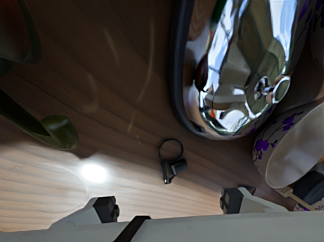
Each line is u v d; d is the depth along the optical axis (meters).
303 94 0.156
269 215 0.066
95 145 0.115
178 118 0.118
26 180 0.113
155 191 0.183
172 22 0.087
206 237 0.056
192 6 0.079
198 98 0.093
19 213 0.130
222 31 0.076
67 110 0.094
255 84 0.086
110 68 0.090
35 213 0.136
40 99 0.088
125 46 0.088
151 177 0.164
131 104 0.104
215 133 0.116
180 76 0.094
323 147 0.173
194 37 0.081
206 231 0.058
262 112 0.101
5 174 0.106
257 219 0.063
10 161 0.102
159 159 0.151
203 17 0.077
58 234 0.058
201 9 0.077
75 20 0.080
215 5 0.075
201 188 0.211
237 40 0.077
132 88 0.099
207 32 0.078
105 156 0.125
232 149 0.176
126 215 0.193
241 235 0.056
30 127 0.058
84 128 0.104
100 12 0.081
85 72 0.088
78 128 0.102
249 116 0.101
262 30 0.076
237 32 0.076
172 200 0.207
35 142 0.099
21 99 0.087
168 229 0.059
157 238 0.056
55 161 0.112
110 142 0.118
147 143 0.132
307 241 0.054
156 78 0.100
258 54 0.079
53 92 0.088
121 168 0.141
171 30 0.088
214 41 0.078
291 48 0.084
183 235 0.057
